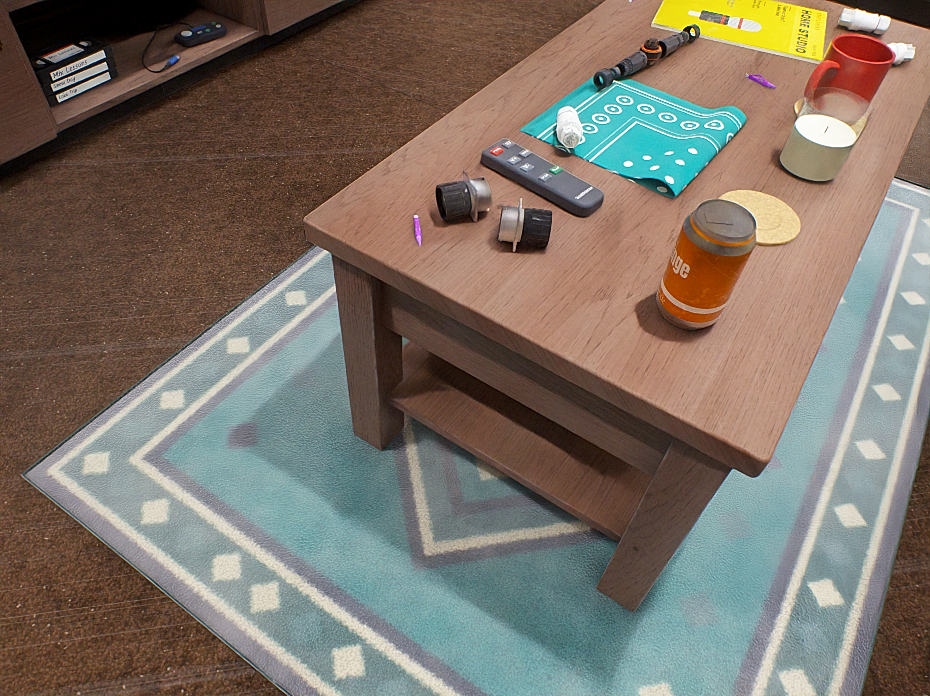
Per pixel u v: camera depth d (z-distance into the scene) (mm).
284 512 1003
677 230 786
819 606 956
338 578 943
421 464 1069
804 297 724
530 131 904
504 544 990
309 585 934
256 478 1037
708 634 922
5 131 1390
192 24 1836
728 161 886
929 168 1722
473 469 1069
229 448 1068
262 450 1069
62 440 1067
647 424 703
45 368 1156
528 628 914
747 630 928
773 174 872
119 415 1097
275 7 1824
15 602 903
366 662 874
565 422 782
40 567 935
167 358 1185
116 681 848
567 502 895
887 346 1296
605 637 912
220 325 1234
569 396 748
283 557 958
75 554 950
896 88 1045
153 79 1640
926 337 1318
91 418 1088
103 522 976
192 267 1336
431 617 915
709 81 1025
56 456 1042
